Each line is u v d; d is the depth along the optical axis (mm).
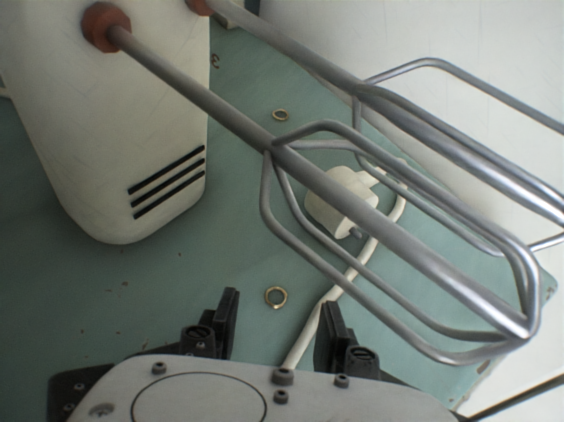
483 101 316
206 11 162
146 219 230
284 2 436
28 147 277
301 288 243
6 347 201
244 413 96
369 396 114
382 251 267
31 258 230
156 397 100
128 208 214
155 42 160
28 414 186
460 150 122
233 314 169
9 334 205
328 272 92
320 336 187
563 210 103
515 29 278
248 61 371
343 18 385
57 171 201
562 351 356
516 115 301
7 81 172
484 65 304
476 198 357
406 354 228
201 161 233
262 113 331
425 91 351
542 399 401
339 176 249
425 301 249
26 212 247
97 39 134
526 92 289
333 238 268
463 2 296
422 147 378
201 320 175
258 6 565
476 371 229
